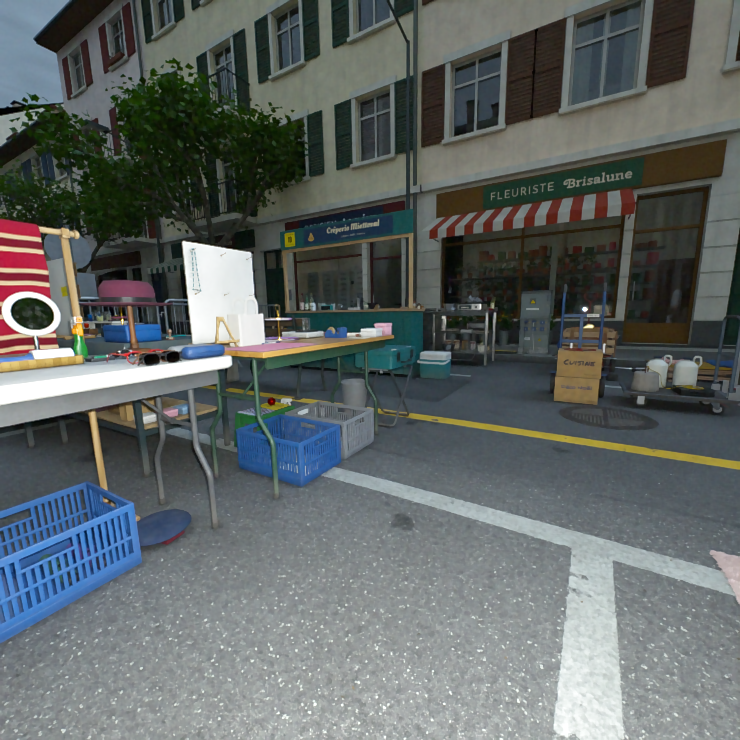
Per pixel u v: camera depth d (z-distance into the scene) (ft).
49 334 4.564
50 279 7.687
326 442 6.509
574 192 24.190
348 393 9.760
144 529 4.631
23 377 3.138
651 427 8.681
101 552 3.839
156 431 6.580
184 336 7.733
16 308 3.997
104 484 5.268
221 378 7.674
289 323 11.996
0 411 2.837
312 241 17.226
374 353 8.712
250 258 6.552
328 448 6.577
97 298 14.260
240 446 6.683
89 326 10.367
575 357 10.862
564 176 24.333
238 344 5.806
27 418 2.980
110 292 4.545
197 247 5.652
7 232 4.183
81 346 4.396
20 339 4.366
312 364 18.521
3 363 3.433
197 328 5.753
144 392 3.770
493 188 26.677
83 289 19.115
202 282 5.769
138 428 6.295
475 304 18.326
